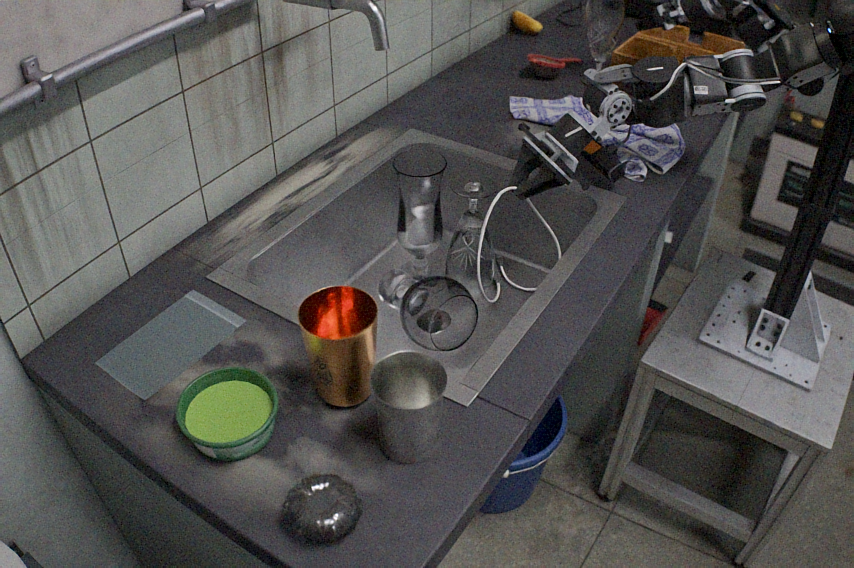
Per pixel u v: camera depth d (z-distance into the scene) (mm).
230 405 709
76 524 963
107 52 715
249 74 964
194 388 713
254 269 943
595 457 1686
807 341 1252
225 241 967
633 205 1040
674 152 1128
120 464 767
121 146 816
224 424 690
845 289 2174
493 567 1456
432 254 1208
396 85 1297
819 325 1275
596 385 1604
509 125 1234
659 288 2185
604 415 1642
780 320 1262
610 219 1005
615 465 1502
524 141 1056
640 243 966
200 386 719
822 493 1556
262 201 1044
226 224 999
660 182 1093
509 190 1138
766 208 2347
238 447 662
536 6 1696
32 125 693
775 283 1240
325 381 704
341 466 680
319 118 1139
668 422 1765
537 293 879
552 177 1013
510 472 1390
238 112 974
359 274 1165
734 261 1529
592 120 1187
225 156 985
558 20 1681
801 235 1158
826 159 1058
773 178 2272
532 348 808
